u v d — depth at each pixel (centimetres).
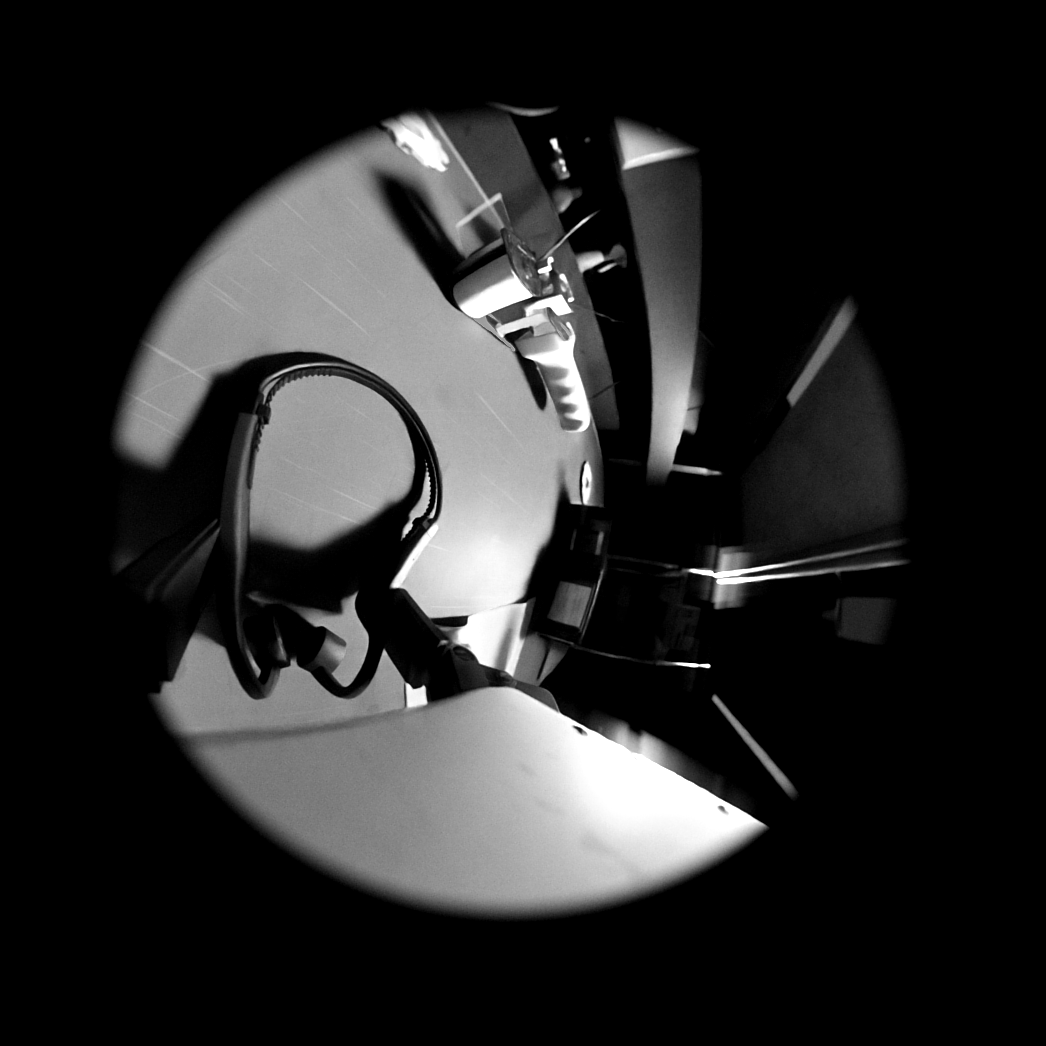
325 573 7.1
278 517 5.0
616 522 382.2
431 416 11.7
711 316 15.1
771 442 22.2
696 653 210.2
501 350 16.2
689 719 154.8
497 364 16.1
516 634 22.9
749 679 76.9
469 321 12.1
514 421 19.5
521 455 21.3
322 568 6.9
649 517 349.7
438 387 11.6
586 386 49.4
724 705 103.5
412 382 9.9
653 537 334.6
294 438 5.2
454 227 6.6
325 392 5.9
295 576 5.7
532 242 15.3
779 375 15.5
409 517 11.4
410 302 7.7
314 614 6.3
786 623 97.2
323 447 6.6
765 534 25.6
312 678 5.3
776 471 21.5
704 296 12.7
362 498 8.8
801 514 13.7
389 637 7.4
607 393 48.9
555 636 28.1
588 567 32.8
